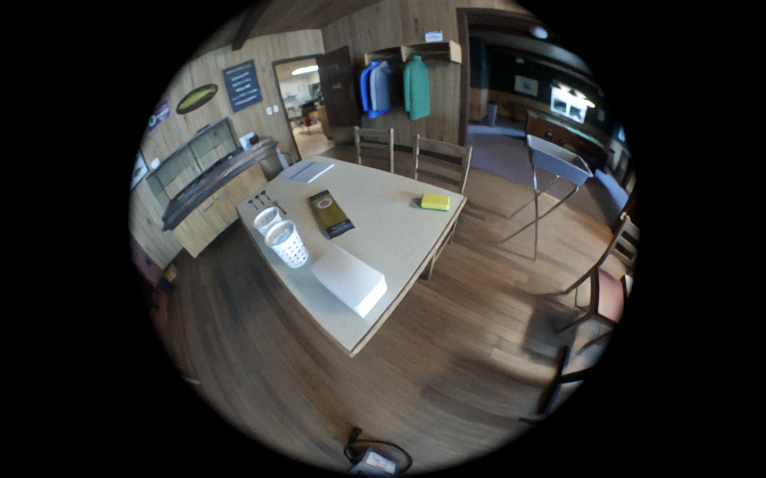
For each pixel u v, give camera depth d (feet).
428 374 2.617
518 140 11.162
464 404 1.974
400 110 8.203
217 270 4.864
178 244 5.208
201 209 4.731
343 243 2.078
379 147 4.723
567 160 2.832
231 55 3.856
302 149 12.951
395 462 1.053
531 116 8.587
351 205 2.586
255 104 6.501
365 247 2.004
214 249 5.714
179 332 2.642
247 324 3.476
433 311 3.621
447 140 7.779
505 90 15.065
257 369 2.597
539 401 1.356
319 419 1.910
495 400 1.836
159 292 3.633
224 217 5.760
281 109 7.913
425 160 3.875
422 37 4.843
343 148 11.449
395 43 5.633
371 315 1.438
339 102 9.461
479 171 7.687
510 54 10.781
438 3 3.171
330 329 1.357
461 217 5.633
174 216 3.433
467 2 2.576
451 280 4.115
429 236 2.019
